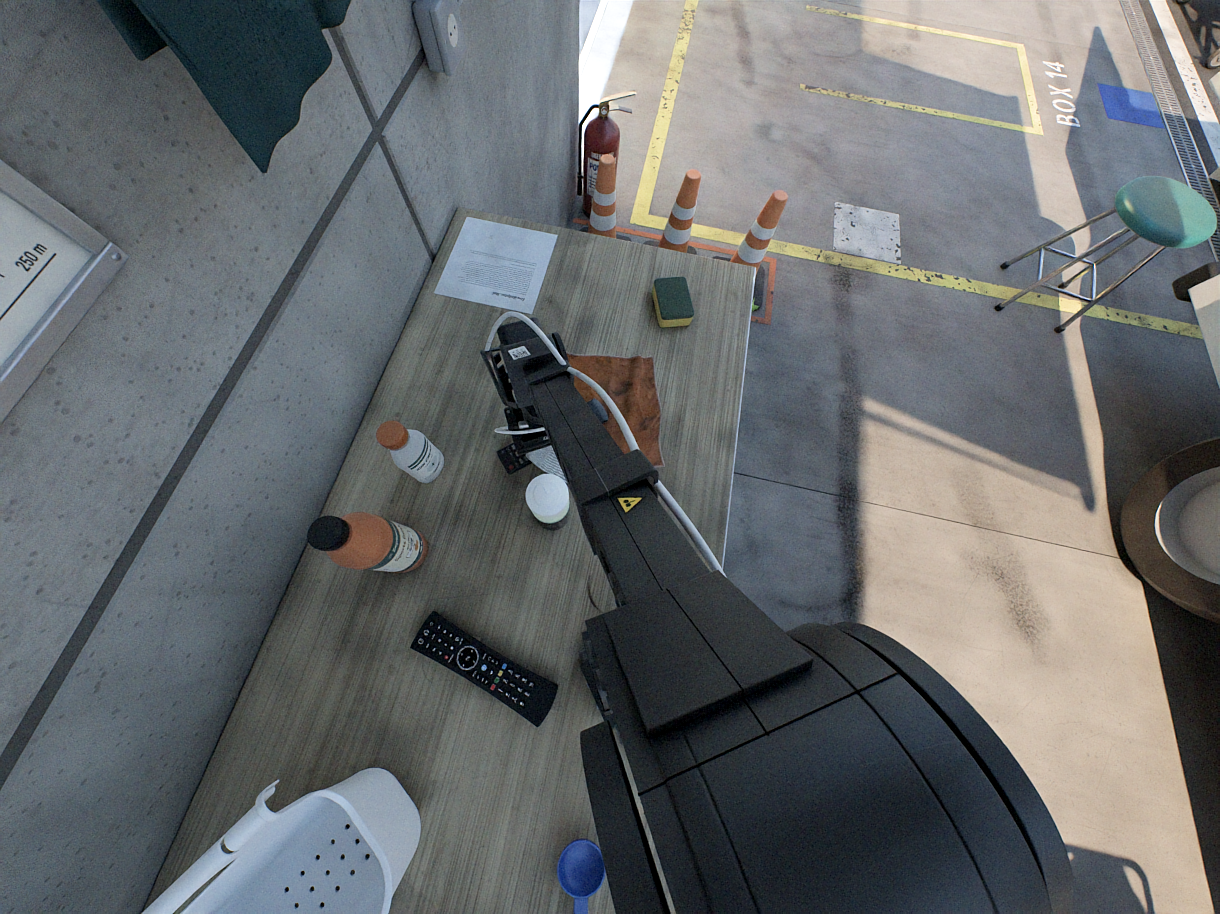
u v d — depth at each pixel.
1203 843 1.270
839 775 0.077
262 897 0.494
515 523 0.657
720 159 2.182
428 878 0.509
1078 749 1.341
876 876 0.069
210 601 0.491
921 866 0.069
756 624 0.108
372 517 0.491
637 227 2.003
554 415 0.279
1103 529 1.591
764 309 1.871
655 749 0.086
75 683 0.372
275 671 0.576
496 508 0.664
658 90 2.348
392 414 0.710
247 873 0.449
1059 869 0.074
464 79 0.792
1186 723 1.379
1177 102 2.500
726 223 2.034
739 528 1.536
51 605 0.342
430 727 0.562
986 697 1.381
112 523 0.373
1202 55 2.684
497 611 0.613
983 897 0.068
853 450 1.659
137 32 0.276
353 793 0.451
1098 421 1.749
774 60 2.483
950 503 1.601
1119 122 2.420
